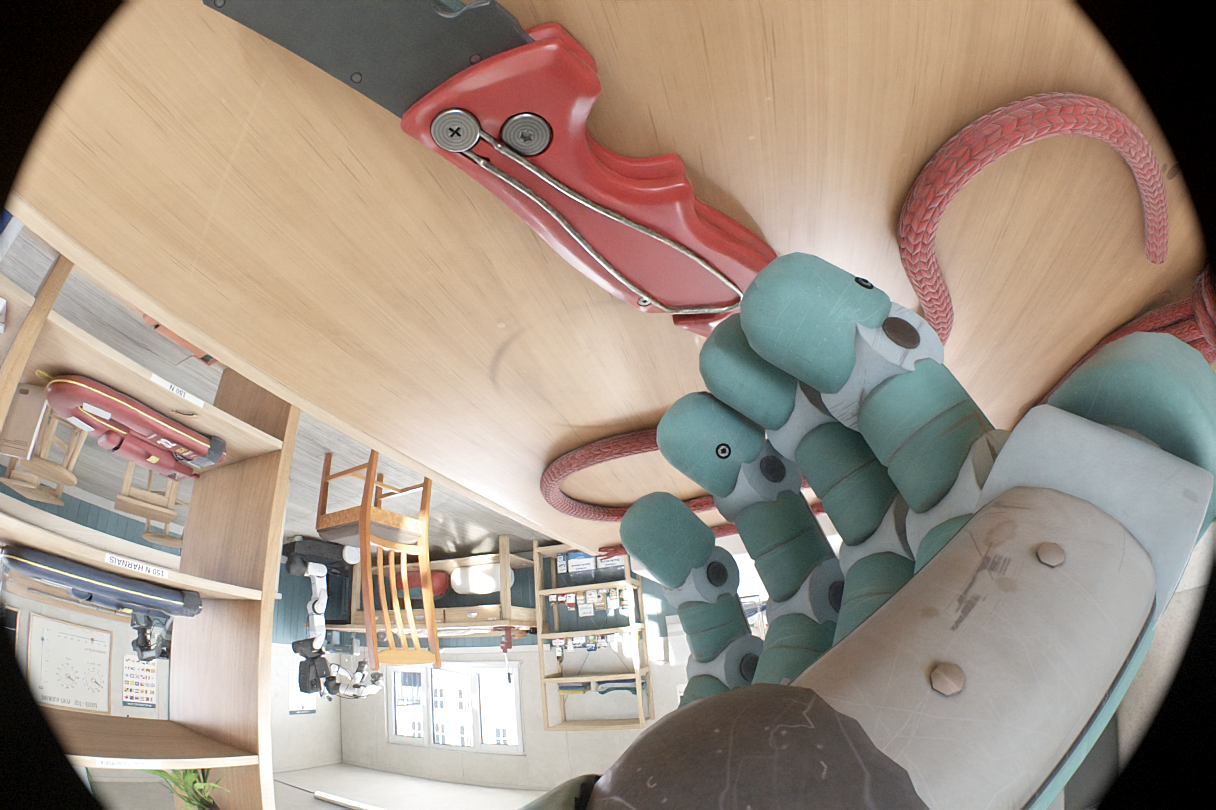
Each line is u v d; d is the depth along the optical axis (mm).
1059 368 224
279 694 4070
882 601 69
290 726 4038
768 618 104
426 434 230
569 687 3863
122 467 2319
